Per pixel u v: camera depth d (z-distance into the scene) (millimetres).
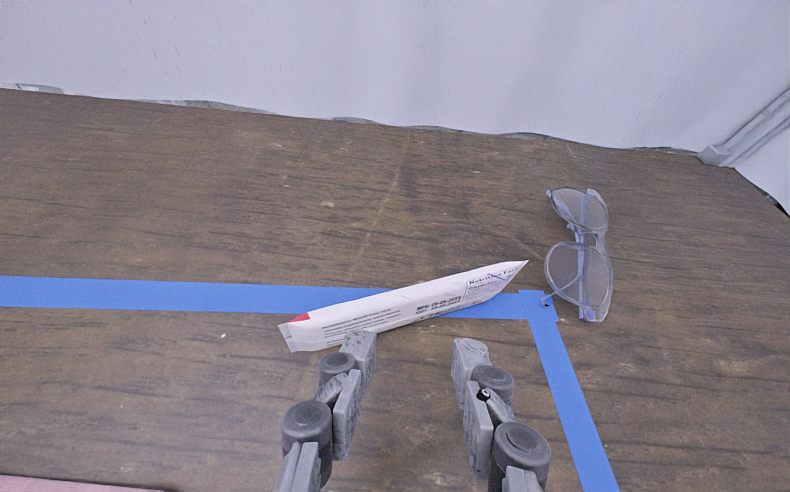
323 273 209
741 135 346
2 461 132
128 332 171
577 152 347
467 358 108
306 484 60
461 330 196
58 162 242
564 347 197
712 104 338
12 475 130
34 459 134
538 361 189
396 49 274
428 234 243
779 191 334
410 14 252
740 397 190
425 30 263
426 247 234
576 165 330
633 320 216
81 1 242
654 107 323
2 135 253
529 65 290
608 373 190
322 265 213
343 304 152
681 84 305
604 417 173
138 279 190
